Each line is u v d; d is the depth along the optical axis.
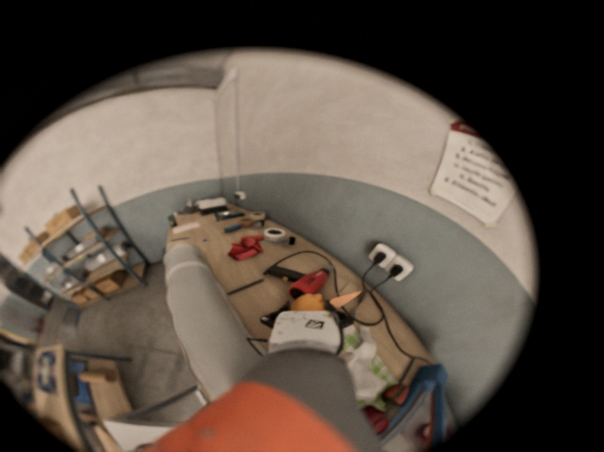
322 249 0.627
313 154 0.298
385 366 0.174
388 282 0.344
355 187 0.285
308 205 0.545
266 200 0.818
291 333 0.142
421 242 0.179
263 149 0.469
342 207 0.393
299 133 0.231
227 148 0.729
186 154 0.772
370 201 0.274
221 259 0.561
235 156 0.738
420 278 0.212
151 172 0.779
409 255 0.235
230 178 1.078
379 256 0.311
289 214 0.708
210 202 0.992
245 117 0.266
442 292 0.132
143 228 1.336
